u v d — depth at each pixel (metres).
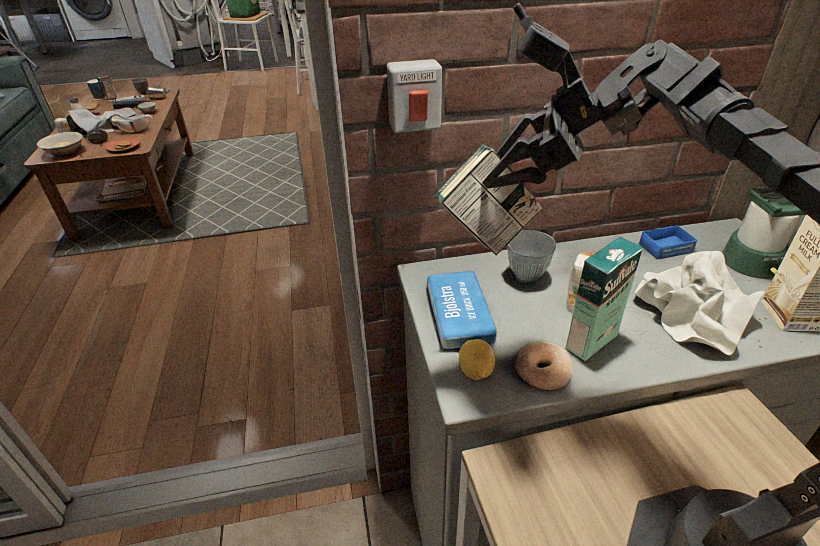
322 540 1.410
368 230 0.970
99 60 5.372
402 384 1.252
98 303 2.234
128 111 2.777
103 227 2.720
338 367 1.913
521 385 0.764
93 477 1.575
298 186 3.048
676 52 0.499
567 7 0.804
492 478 0.692
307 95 4.366
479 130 0.898
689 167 1.040
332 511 1.475
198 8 4.984
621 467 0.702
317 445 1.644
